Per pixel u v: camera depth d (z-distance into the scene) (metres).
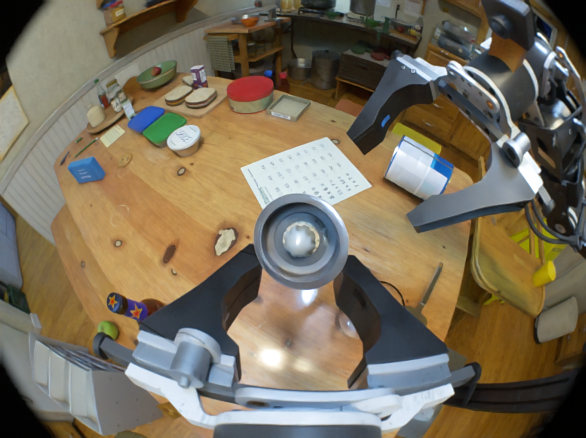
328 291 0.450
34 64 0.314
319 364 0.372
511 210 0.100
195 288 0.098
